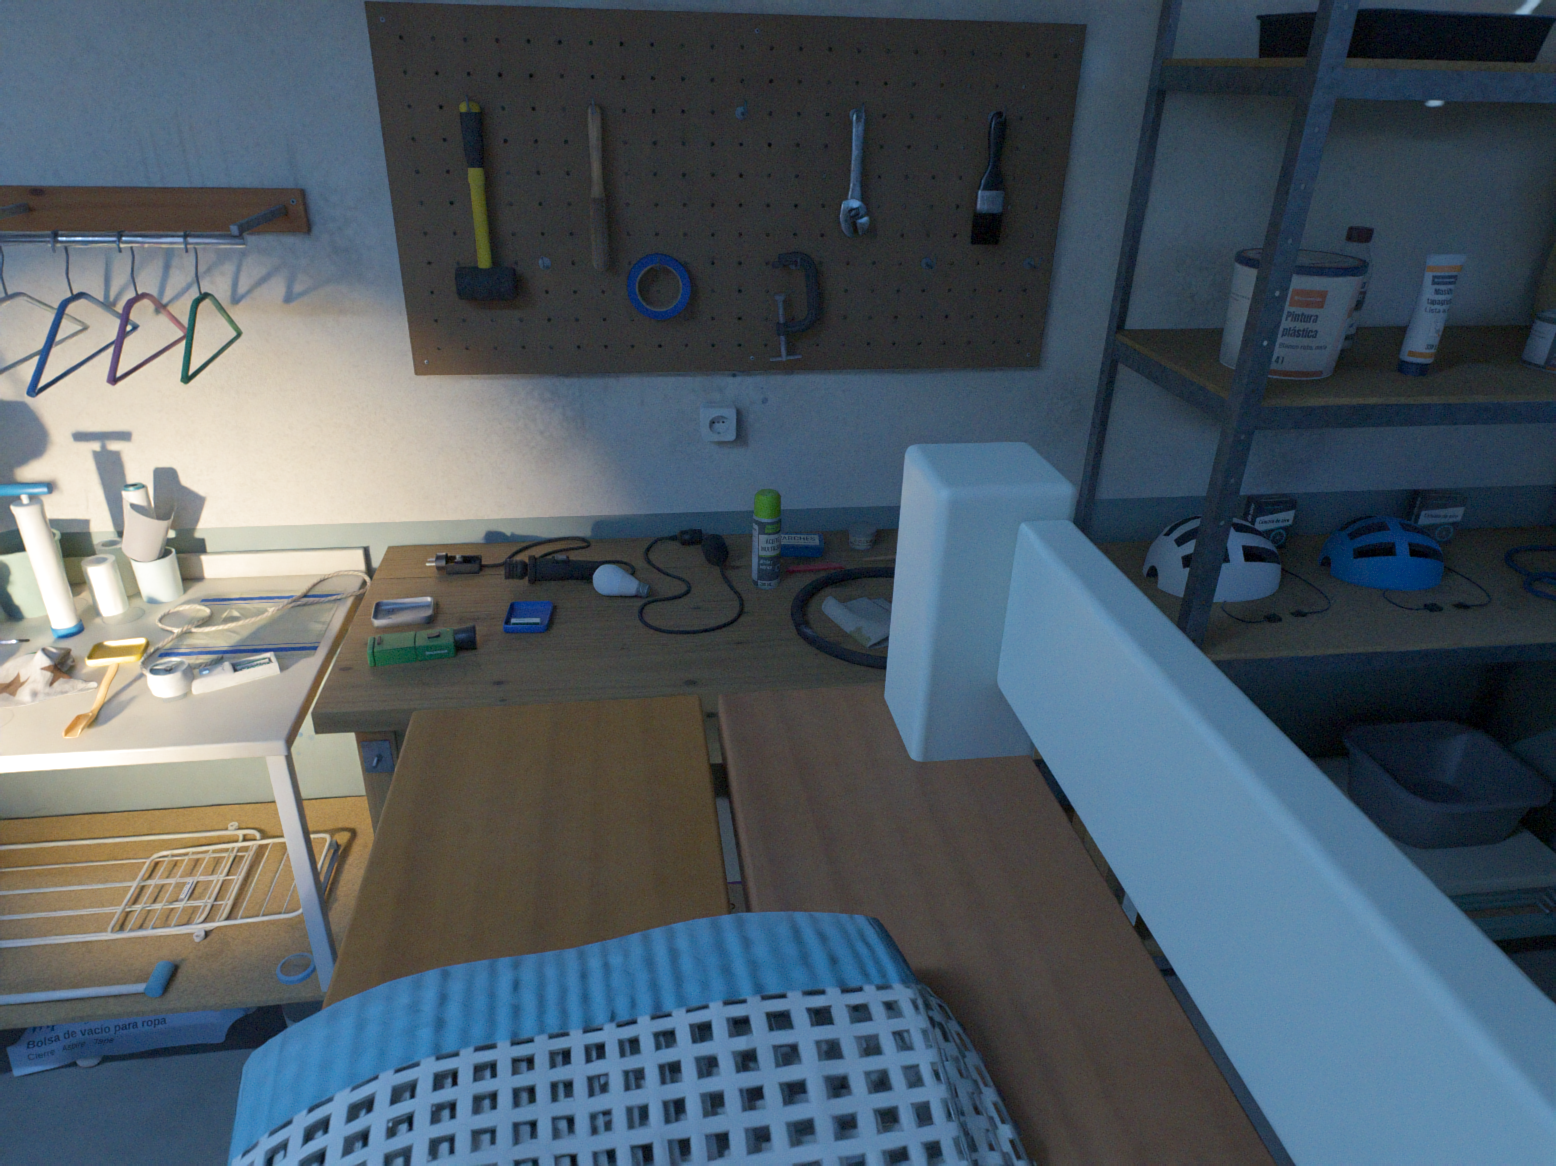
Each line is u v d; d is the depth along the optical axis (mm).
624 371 1936
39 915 1934
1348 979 174
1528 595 2078
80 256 1748
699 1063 214
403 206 1757
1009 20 1780
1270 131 1926
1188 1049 251
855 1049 221
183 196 1711
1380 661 1892
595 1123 202
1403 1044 162
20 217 1692
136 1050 1998
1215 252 2016
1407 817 2244
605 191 1790
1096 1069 245
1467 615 1994
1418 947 162
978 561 320
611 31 1683
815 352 1970
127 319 1505
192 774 2226
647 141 1764
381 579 1917
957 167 1853
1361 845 184
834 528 2171
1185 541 2051
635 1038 223
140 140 1684
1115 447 2177
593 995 226
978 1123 221
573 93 1716
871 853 311
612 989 228
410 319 1841
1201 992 221
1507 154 2008
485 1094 205
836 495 2138
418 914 284
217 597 1943
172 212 1719
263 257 1787
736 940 241
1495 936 2204
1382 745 2458
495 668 1646
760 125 1777
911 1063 222
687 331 1918
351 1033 222
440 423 1958
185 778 2228
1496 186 2034
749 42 1717
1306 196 1481
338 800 2271
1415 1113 160
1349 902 173
